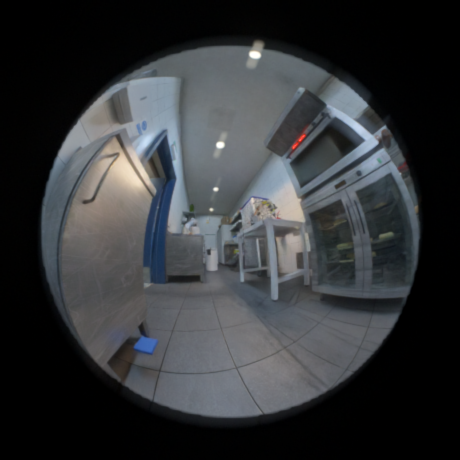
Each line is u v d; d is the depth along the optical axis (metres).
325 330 0.231
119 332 0.102
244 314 0.602
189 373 0.121
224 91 0.677
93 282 0.094
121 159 0.169
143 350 0.110
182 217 3.038
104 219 0.158
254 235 1.686
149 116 0.404
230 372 0.146
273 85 0.463
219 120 1.274
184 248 1.563
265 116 1.147
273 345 0.268
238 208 4.547
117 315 0.134
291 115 0.501
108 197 0.163
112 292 0.153
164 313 0.535
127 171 0.220
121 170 0.188
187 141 1.664
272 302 0.732
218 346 0.298
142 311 0.275
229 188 3.668
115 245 0.207
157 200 1.513
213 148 1.964
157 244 1.399
